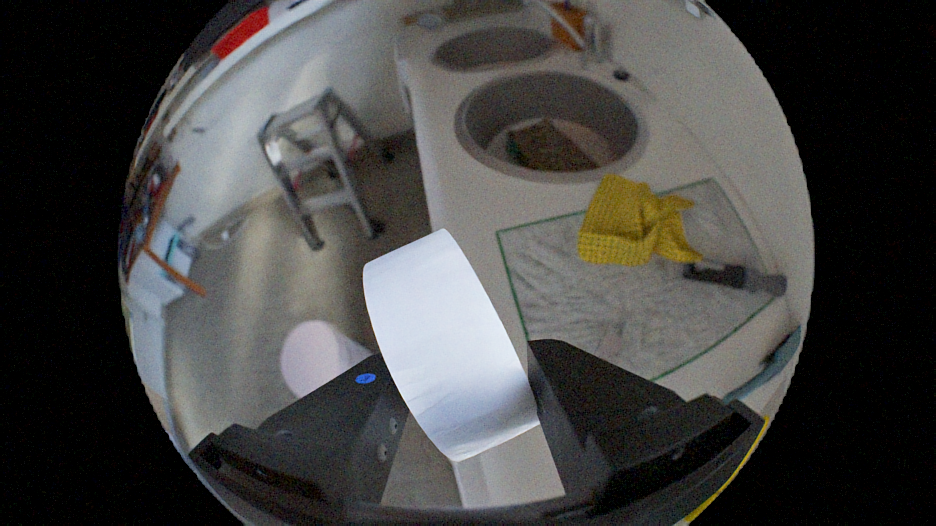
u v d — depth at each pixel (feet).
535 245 1.341
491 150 2.421
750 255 1.044
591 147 2.257
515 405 0.318
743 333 0.893
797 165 0.498
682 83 1.379
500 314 1.221
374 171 6.325
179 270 6.029
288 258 5.622
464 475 1.061
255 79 4.007
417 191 5.724
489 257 1.360
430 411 0.298
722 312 0.977
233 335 4.970
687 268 1.057
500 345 0.312
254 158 5.615
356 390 0.283
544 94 2.255
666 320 1.043
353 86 5.020
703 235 1.172
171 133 3.662
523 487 0.858
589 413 0.209
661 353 0.986
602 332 1.090
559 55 2.234
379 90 5.272
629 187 1.384
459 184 1.614
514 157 2.342
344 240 5.503
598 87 1.925
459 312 0.323
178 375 4.728
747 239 1.088
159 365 4.827
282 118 3.874
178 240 5.762
